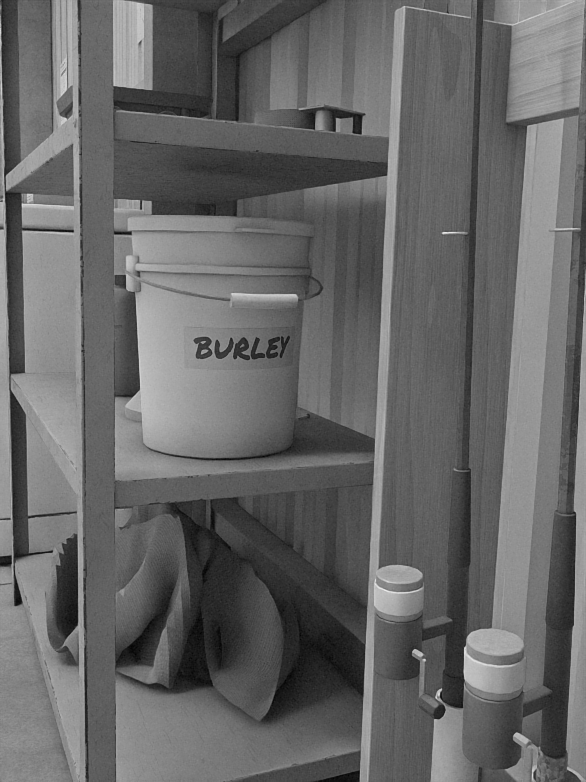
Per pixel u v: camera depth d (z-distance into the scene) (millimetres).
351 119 1448
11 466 1742
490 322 918
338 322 1503
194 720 1186
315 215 1555
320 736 1155
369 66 1350
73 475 992
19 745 1284
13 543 1769
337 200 1471
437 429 912
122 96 1402
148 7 1833
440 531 935
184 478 965
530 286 1009
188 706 1222
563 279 974
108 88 862
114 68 3097
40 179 1363
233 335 1013
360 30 1373
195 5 1736
